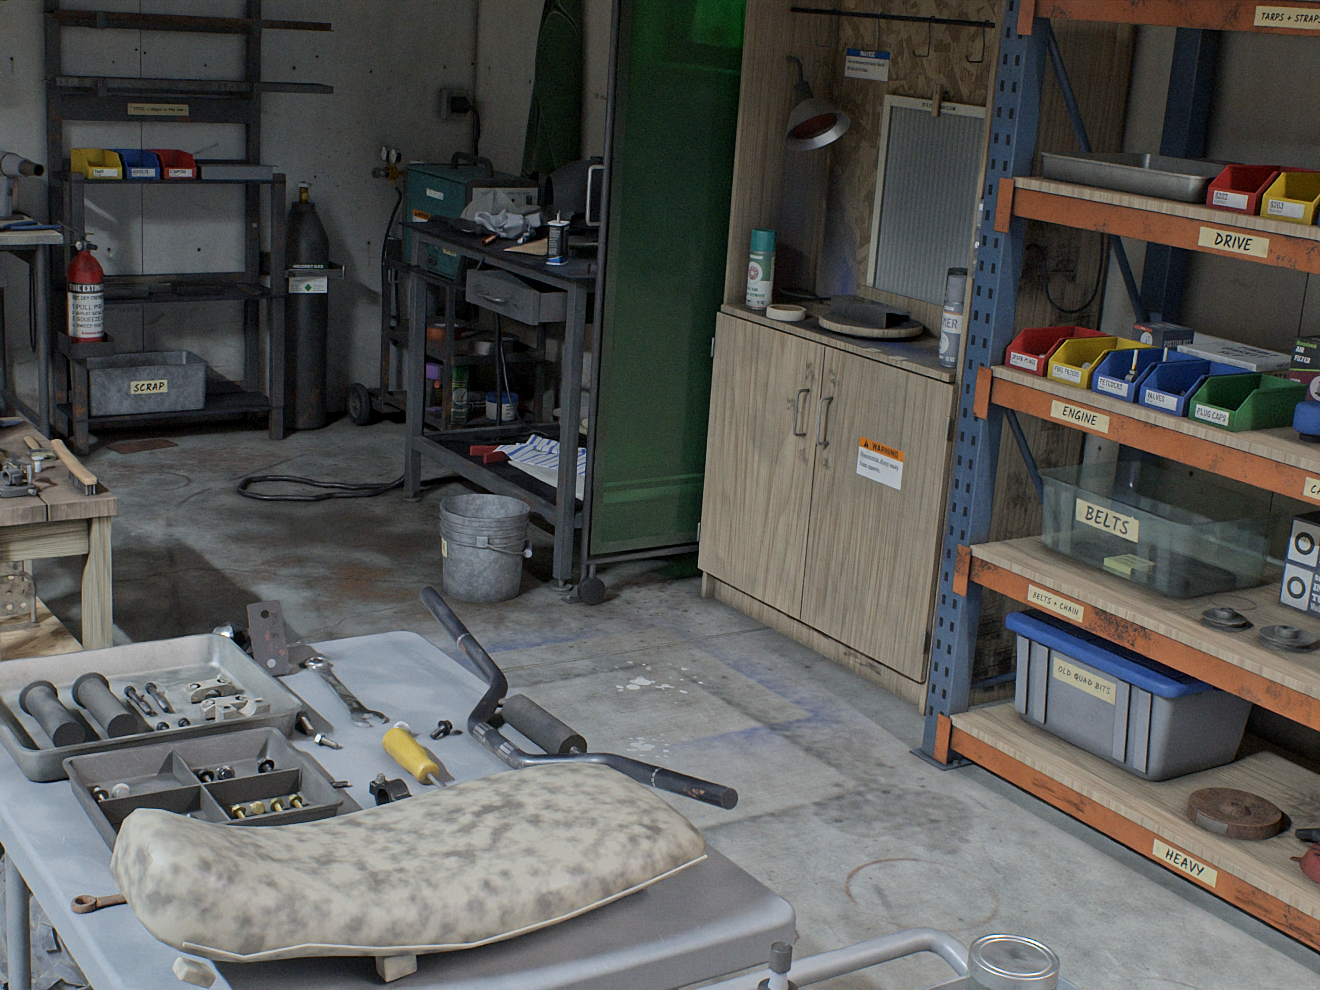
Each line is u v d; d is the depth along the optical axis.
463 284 5.907
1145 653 3.456
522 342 6.529
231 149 6.220
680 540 4.944
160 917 1.466
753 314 4.613
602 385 4.678
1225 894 3.348
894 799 3.783
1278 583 3.710
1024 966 1.452
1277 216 3.147
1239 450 3.230
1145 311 4.005
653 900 1.747
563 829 1.666
